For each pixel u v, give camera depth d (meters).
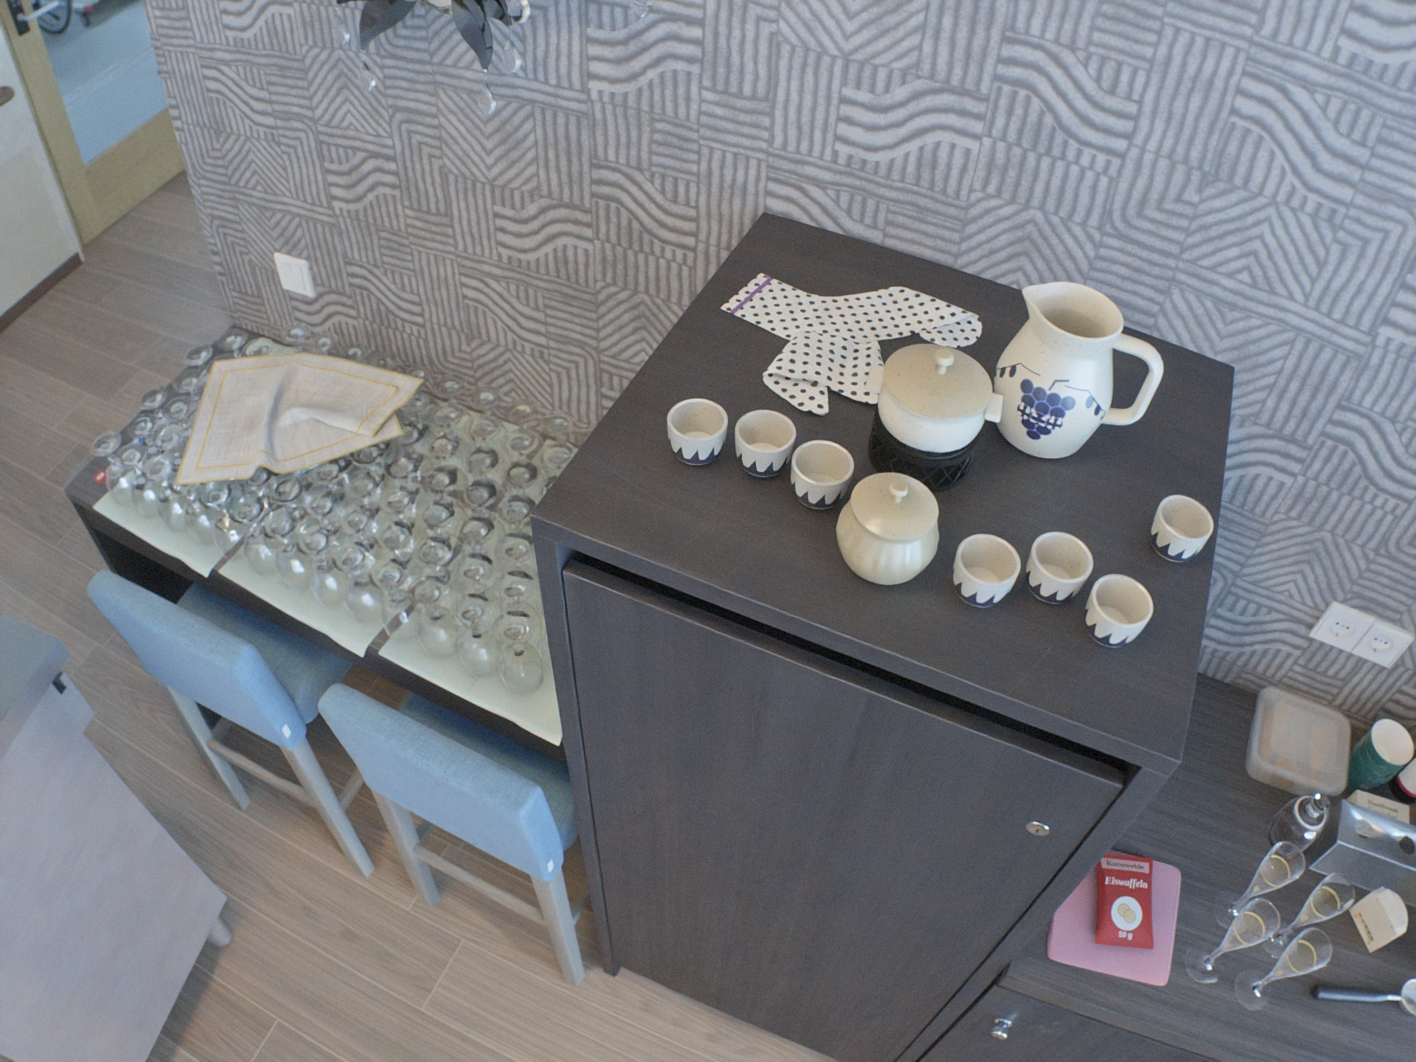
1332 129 0.947
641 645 1.105
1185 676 0.919
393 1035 2.041
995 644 0.938
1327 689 1.512
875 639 0.938
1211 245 1.117
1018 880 1.131
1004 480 1.068
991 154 1.168
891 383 0.997
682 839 1.435
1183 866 1.400
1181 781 1.489
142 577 2.056
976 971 1.359
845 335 1.200
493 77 1.383
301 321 1.990
